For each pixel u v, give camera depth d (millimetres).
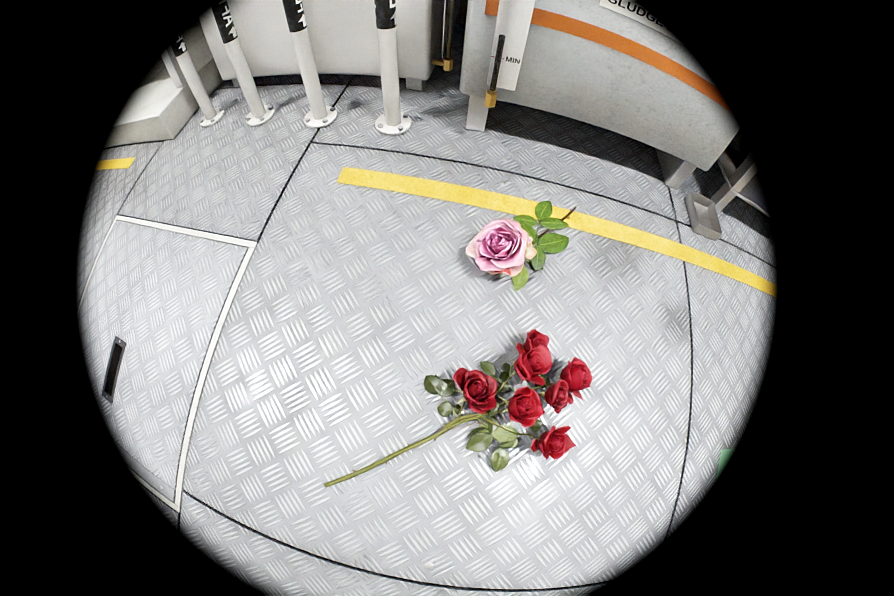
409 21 517
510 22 379
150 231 541
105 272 501
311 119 645
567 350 462
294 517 358
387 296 492
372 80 719
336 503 371
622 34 341
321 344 461
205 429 399
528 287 502
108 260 513
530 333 433
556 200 573
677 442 394
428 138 629
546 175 597
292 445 401
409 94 693
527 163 608
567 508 367
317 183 580
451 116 660
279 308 481
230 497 360
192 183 590
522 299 493
